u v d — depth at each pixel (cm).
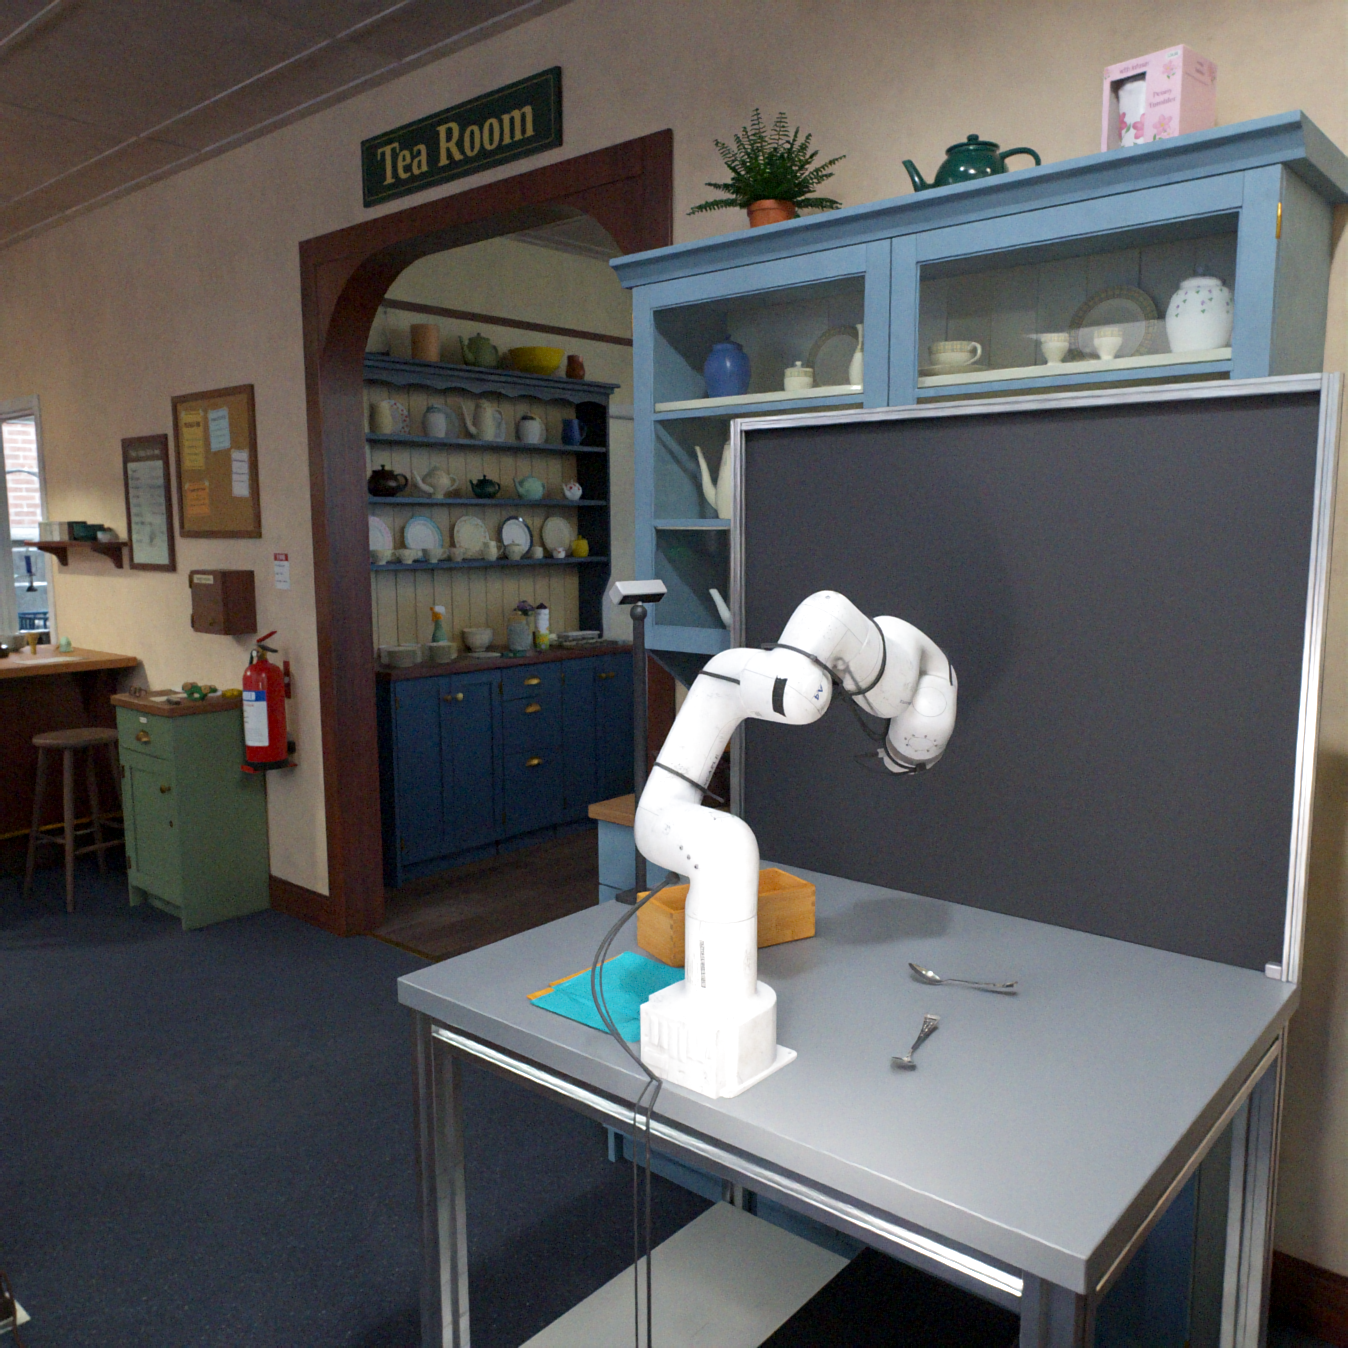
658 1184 261.4
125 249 478.1
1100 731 165.3
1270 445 147.3
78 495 534.0
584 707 548.5
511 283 552.2
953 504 176.3
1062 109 219.6
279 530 421.1
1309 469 144.7
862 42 245.9
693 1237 203.4
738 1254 198.6
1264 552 149.1
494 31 317.0
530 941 167.5
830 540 191.2
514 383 525.4
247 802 440.6
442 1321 157.8
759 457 198.7
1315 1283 210.1
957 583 177.3
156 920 438.7
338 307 383.7
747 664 132.7
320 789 420.8
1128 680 162.0
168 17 309.4
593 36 296.0
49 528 533.2
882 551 185.1
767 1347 152.2
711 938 124.5
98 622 533.8
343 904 416.7
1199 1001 145.2
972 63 230.4
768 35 261.2
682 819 127.9
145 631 502.4
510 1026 139.9
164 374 466.9
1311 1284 210.6
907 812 187.2
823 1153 111.1
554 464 578.0
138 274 472.8
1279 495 147.2
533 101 310.4
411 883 482.3
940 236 204.2
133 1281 228.9
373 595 505.0
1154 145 175.4
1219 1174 188.2
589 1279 228.6
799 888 166.5
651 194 286.9
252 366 421.8
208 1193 258.9
